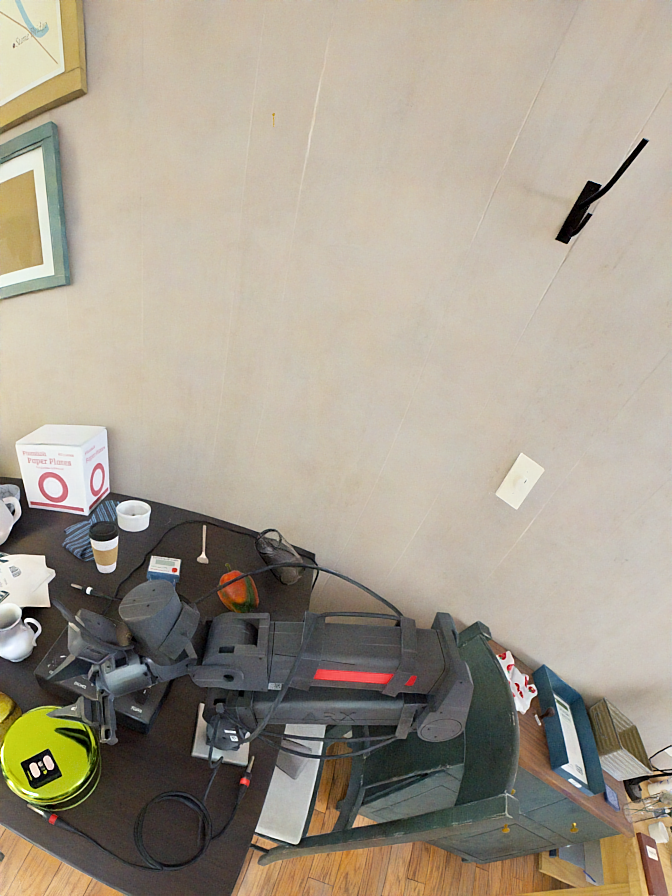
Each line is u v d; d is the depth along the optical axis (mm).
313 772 790
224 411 600
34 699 573
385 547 656
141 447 774
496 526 417
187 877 428
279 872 1073
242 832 455
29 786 421
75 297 452
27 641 582
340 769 1252
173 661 358
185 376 562
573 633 397
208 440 681
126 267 364
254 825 459
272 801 760
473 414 293
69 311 489
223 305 385
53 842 457
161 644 337
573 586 339
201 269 329
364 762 659
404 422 404
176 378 574
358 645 266
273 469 665
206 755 502
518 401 213
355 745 716
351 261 205
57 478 773
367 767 639
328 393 451
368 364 353
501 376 205
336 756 331
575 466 203
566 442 191
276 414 550
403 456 462
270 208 181
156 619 313
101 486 854
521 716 481
